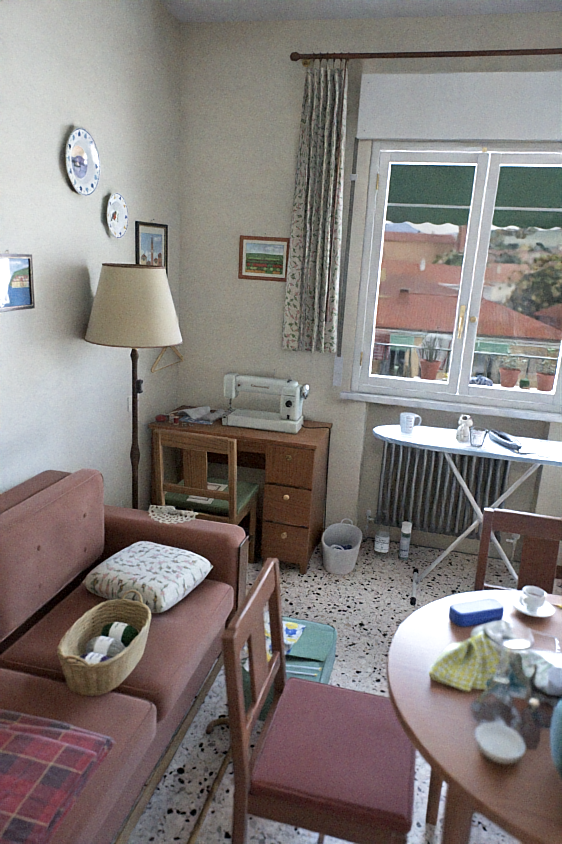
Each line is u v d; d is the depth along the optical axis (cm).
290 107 339.4
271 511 343.0
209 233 365.9
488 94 312.9
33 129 235.1
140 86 307.7
